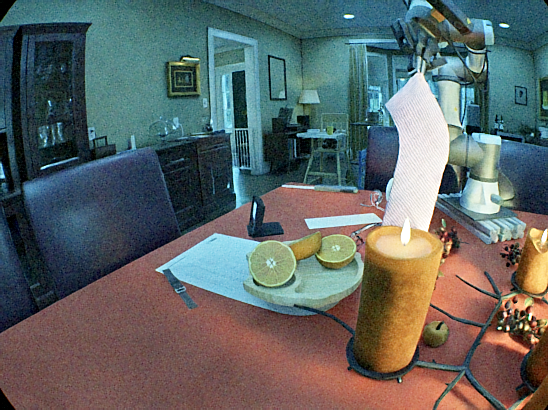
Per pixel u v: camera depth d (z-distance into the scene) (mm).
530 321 279
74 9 1602
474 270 494
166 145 2561
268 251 448
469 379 245
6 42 983
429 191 445
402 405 252
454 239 593
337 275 469
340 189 1031
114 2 1942
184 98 3101
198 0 2907
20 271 420
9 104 1166
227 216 858
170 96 2893
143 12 2285
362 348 283
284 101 5262
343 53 5276
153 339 375
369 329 269
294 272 459
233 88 6655
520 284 371
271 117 4914
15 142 1456
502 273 464
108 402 250
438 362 303
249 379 314
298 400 280
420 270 229
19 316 390
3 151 1373
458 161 688
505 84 3945
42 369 267
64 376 269
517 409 186
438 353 318
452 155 687
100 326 387
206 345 372
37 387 232
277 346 371
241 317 433
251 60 4201
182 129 3038
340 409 262
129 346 354
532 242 347
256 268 439
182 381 304
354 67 4971
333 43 5288
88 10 1733
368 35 4916
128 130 2504
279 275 440
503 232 577
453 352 312
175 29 2733
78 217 548
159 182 767
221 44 6126
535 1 1745
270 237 712
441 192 1026
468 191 688
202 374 319
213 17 3220
